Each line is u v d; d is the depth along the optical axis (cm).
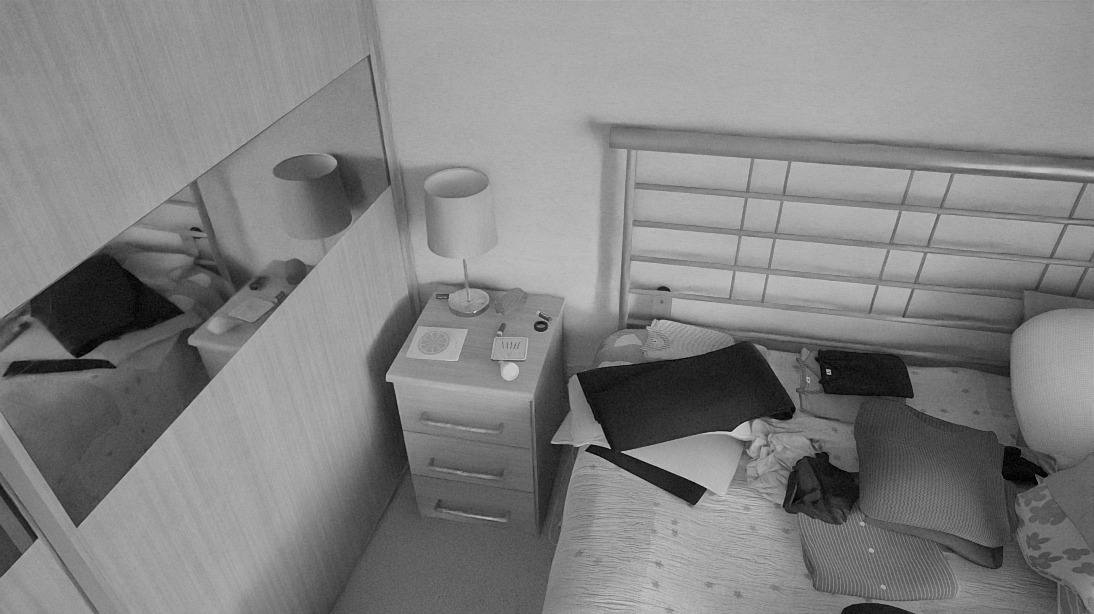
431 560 208.6
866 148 159.7
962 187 167.7
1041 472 156.5
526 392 176.2
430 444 195.6
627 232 184.4
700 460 159.7
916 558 141.0
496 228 200.6
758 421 169.6
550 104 176.2
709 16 157.1
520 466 193.3
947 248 170.9
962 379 182.4
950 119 159.5
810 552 141.5
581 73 170.2
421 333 194.5
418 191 198.6
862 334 196.6
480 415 184.8
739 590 138.0
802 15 153.3
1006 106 155.6
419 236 207.5
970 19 147.4
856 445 162.7
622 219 190.8
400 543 213.3
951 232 174.6
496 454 192.4
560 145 182.0
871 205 167.7
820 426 172.0
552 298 207.1
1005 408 175.4
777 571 141.2
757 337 195.9
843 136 166.4
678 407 165.2
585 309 210.8
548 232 197.9
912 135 163.2
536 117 178.9
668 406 165.9
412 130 188.0
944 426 160.1
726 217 184.4
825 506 146.3
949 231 174.6
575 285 206.5
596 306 209.3
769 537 147.4
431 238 185.0
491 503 205.3
